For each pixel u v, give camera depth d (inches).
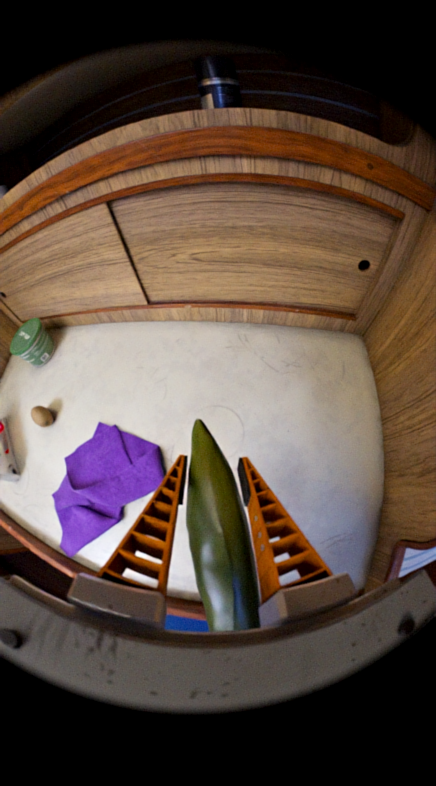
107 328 18.16
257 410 12.83
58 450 13.36
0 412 16.01
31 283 14.02
